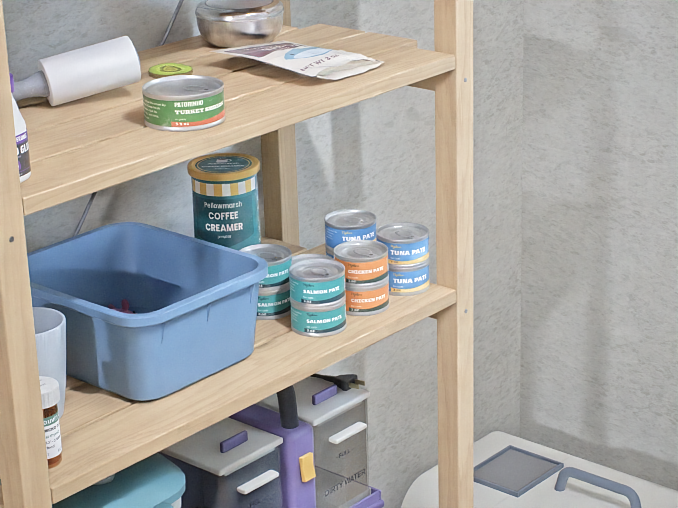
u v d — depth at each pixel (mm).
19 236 1578
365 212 2201
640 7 2591
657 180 2659
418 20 2533
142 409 1838
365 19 2439
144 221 2189
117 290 2083
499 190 2790
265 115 1807
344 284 2012
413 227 2148
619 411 2838
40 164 1667
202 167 2077
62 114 1833
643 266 2723
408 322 2072
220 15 2059
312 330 2005
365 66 1971
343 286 2008
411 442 2750
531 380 2945
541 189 2813
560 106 2740
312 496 2149
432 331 2729
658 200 2668
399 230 2132
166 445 1789
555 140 2766
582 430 2902
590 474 2567
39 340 1760
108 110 1843
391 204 2577
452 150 2078
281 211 2306
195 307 1838
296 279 1994
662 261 2696
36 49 1996
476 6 2635
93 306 1825
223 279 1986
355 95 1905
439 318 2171
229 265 1974
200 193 2069
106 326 1830
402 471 2748
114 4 2073
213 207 2066
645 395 2793
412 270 2110
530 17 2729
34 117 1825
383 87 1940
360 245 2094
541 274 2864
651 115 2632
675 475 2799
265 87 1915
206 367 1896
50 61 1837
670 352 2736
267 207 2322
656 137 2638
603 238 2759
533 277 2877
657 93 2614
